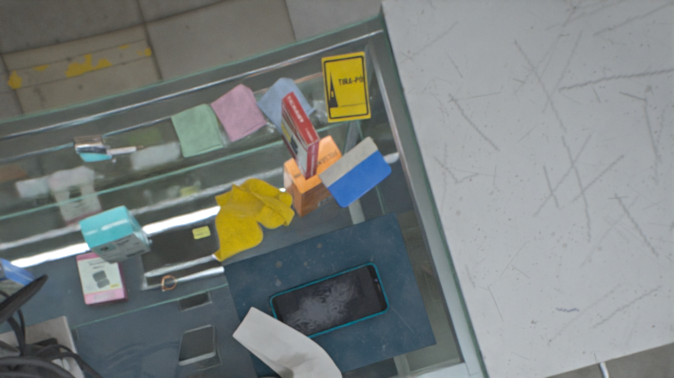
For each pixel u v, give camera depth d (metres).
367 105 0.766
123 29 1.750
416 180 0.770
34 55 1.746
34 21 1.750
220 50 1.747
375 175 0.759
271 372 0.747
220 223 0.733
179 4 1.753
